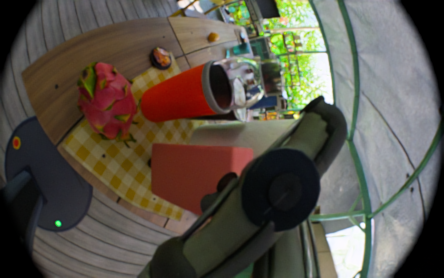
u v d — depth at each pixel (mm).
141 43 191
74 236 266
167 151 150
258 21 2124
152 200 216
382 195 653
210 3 1874
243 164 134
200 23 370
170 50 263
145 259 686
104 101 89
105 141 149
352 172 1828
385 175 676
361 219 1006
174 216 260
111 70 88
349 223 1296
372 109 996
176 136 290
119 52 154
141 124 210
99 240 422
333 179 2607
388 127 631
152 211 211
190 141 325
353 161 1755
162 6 905
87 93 72
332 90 2733
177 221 267
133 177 188
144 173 210
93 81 71
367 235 605
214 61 142
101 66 72
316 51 2269
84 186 336
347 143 2105
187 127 324
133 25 162
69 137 95
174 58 282
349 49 1144
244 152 137
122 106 112
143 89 211
